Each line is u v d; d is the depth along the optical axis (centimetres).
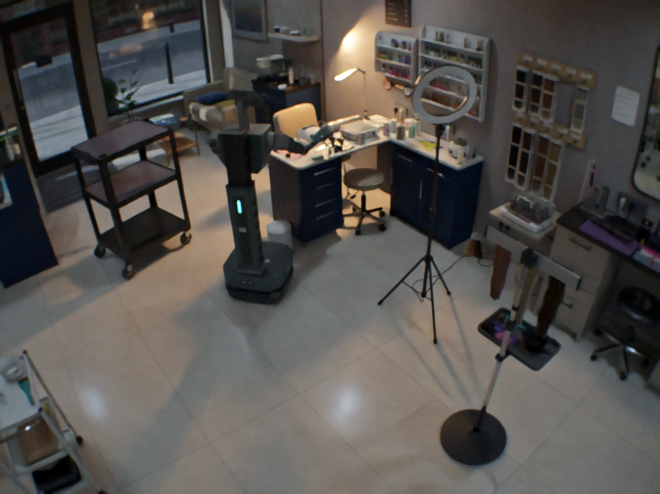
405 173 399.0
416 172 386.6
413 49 366.7
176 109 646.8
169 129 353.0
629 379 266.5
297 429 259.5
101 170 319.3
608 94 252.6
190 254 401.3
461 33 325.7
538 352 205.6
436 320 326.1
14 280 373.4
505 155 344.1
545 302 180.1
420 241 404.1
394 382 284.2
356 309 339.0
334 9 427.1
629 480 208.3
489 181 367.6
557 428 245.3
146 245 379.8
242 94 280.7
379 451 245.3
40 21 467.7
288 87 483.0
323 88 494.0
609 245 252.4
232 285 339.5
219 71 657.6
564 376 276.1
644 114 236.8
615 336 284.6
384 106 431.8
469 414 257.5
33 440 195.8
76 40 510.5
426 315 330.7
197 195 487.2
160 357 306.1
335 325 326.8
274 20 513.5
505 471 227.4
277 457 244.6
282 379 289.8
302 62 505.1
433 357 298.8
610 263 266.2
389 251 393.9
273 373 293.9
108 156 319.1
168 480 231.5
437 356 299.2
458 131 373.0
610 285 294.0
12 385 186.3
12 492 214.2
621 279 295.1
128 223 410.6
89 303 352.5
